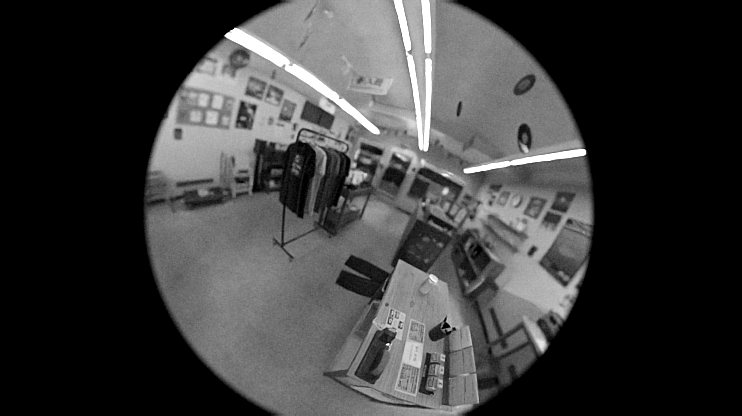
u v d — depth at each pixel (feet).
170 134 1.970
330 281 4.595
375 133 15.765
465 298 5.750
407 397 0.643
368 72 4.671
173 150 2.371
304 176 3.550
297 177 3.674
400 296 2.105
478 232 8.768
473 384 0.564
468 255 7.702
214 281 2.281
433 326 1.628
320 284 4.295
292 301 3.256
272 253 4.461
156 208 2.046
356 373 0.800
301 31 2.252
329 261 5.503
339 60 4.066
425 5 0.703
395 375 0.879
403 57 3.036
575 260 1.434
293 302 3.243
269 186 8.175
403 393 0.685
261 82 4.575
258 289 2.992
